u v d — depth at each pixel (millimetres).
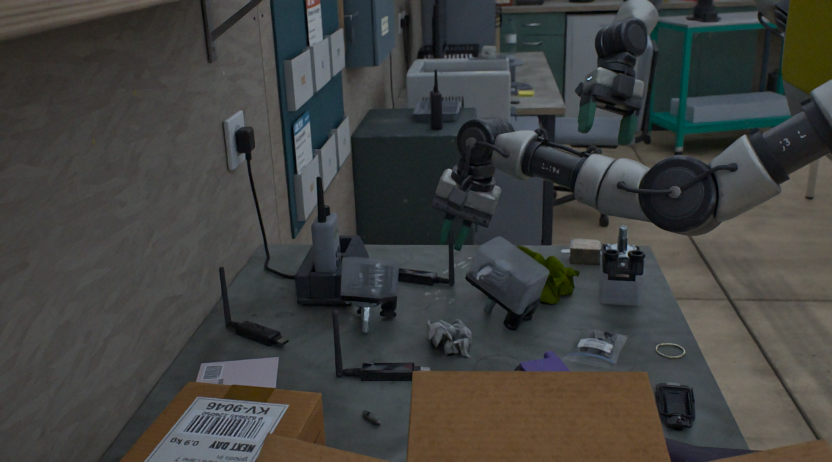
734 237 3830
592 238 3888
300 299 1219
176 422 765
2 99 710
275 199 1599
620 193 1035
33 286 758
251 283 1317
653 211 1005
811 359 2745
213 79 1245
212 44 1220
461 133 1182
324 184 1945
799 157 935
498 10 5616
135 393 974
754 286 3309
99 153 885
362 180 2479
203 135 1202
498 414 656
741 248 3698
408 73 2880
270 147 1563
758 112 5171
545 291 1190
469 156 1166
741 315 3079
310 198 1796
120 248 935
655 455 613
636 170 1031
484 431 642
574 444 626
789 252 3632
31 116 755
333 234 1203
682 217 984
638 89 1392
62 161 809
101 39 889
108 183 906
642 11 1412
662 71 5662
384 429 914
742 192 954
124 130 945
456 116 2567
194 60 1166
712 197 967
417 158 2436
